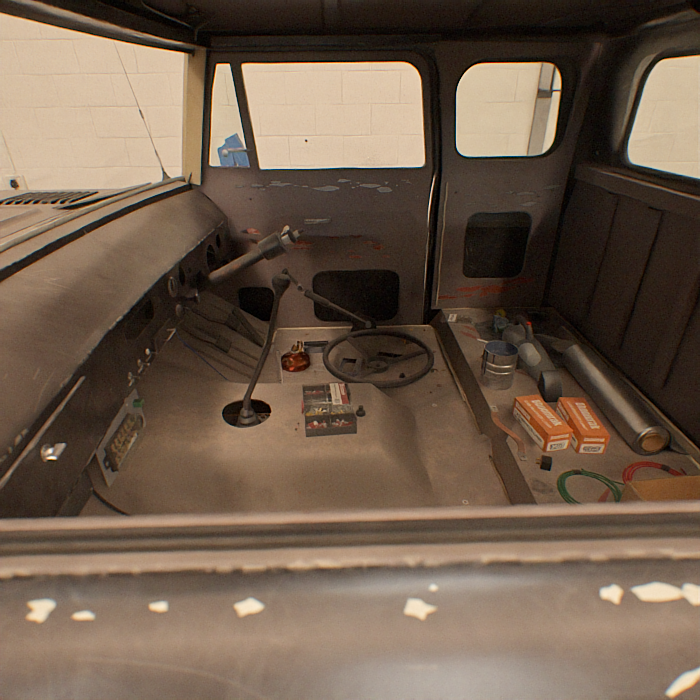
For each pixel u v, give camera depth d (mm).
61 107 3266
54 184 3518
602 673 284
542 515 317
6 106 3265
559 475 1195
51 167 3460
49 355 822
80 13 904
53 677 279
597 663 284
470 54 1602
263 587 292
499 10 1455
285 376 1787
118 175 3484
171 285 1353
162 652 282
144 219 1464
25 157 3426
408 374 1791
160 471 1150
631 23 1432
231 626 286
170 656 281
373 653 283
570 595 294
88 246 1186
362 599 292
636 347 1574
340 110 3260
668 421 1385
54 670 279
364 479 1198
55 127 3326
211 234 1683
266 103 3242
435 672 282
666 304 1426
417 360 1885
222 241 1813
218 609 290
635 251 1532
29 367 776
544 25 1558
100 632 284
